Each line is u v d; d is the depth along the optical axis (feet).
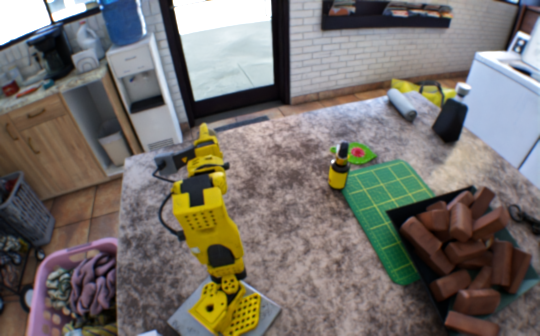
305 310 1.280
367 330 1.166
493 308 1.002
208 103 7.955
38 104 4.106
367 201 1.799
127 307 1.282
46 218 4.869
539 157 3.675
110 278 2.069
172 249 1.586
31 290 3.561
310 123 2.560
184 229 0.835
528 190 1.737
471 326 0.889
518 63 4.464
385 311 1.231
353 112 2.692
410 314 1.196
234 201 1.874
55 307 1.926
